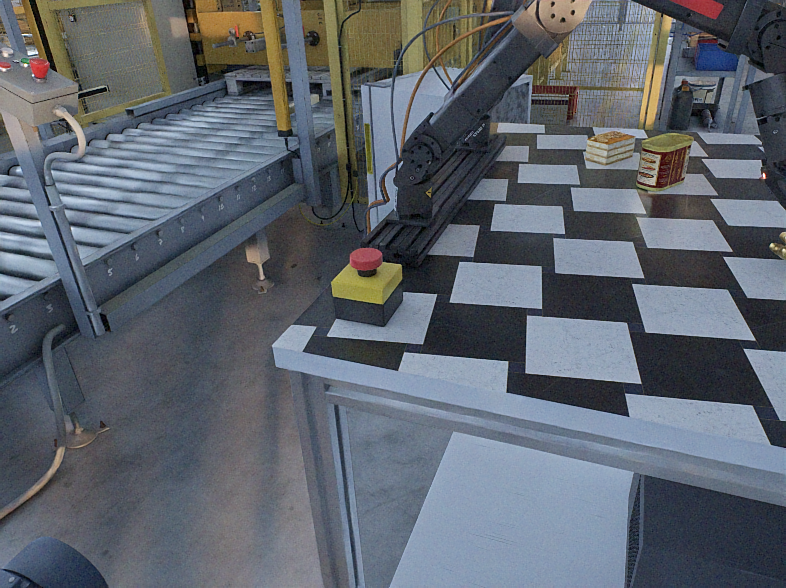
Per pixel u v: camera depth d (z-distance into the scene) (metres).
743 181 1.106
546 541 1.185
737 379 0.609
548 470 1.346
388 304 0.723
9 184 2.517
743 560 0.888
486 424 0.655
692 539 0.923
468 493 1.298
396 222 0.923
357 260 0.708
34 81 1.349
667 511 0.971
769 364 0.628
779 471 0.537
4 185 2.529
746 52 0.717
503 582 1.111
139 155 2.785
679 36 3.597
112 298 1.836
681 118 4.040
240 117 3.420
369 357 0.669
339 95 2.760
